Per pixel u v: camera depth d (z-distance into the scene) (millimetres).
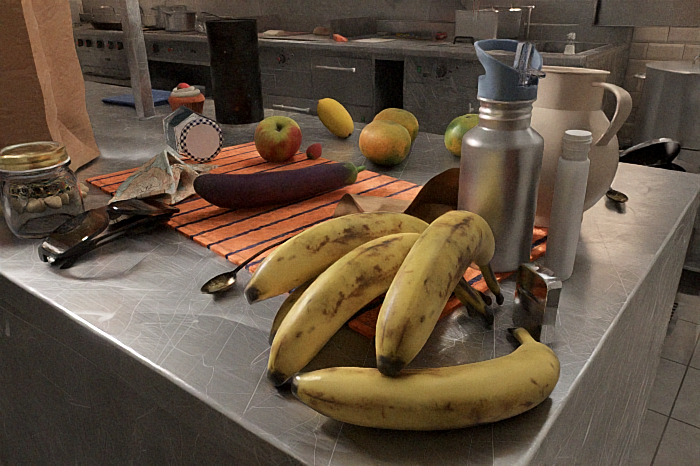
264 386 395
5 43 732
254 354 430
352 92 2890
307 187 707
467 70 2468
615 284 520
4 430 823
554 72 576
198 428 403
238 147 978
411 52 2574
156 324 471
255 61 1111
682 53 2551
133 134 1098
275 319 428
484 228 431
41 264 578
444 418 332
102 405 541
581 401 420
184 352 433
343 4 3574
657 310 712
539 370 353
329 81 2959
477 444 342
